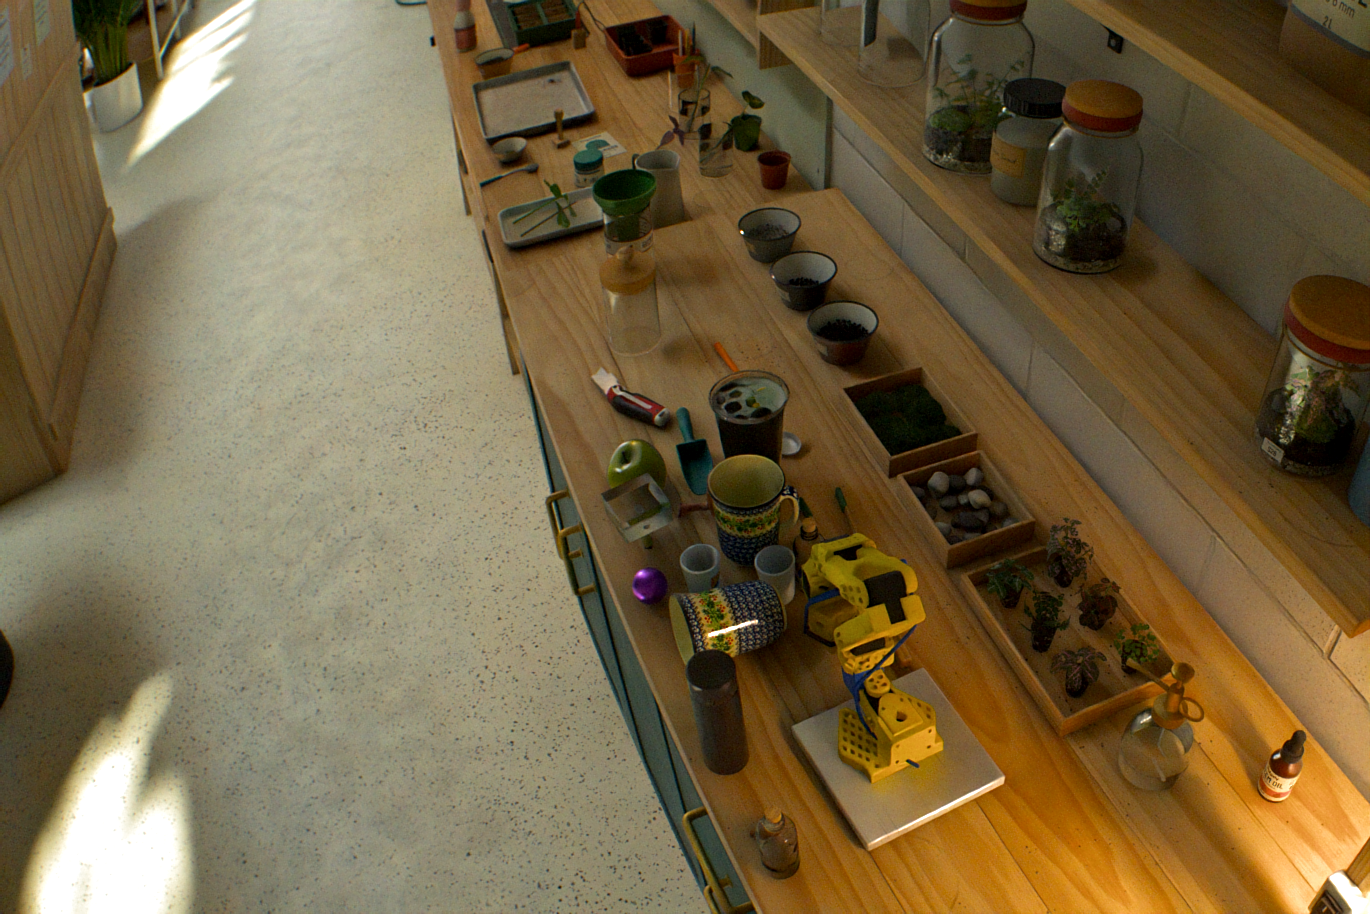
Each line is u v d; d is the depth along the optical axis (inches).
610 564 51.35
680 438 57.78
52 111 89.29
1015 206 49.06
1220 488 38.71
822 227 73.31
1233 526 51.44
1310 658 49.57
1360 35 30.05
